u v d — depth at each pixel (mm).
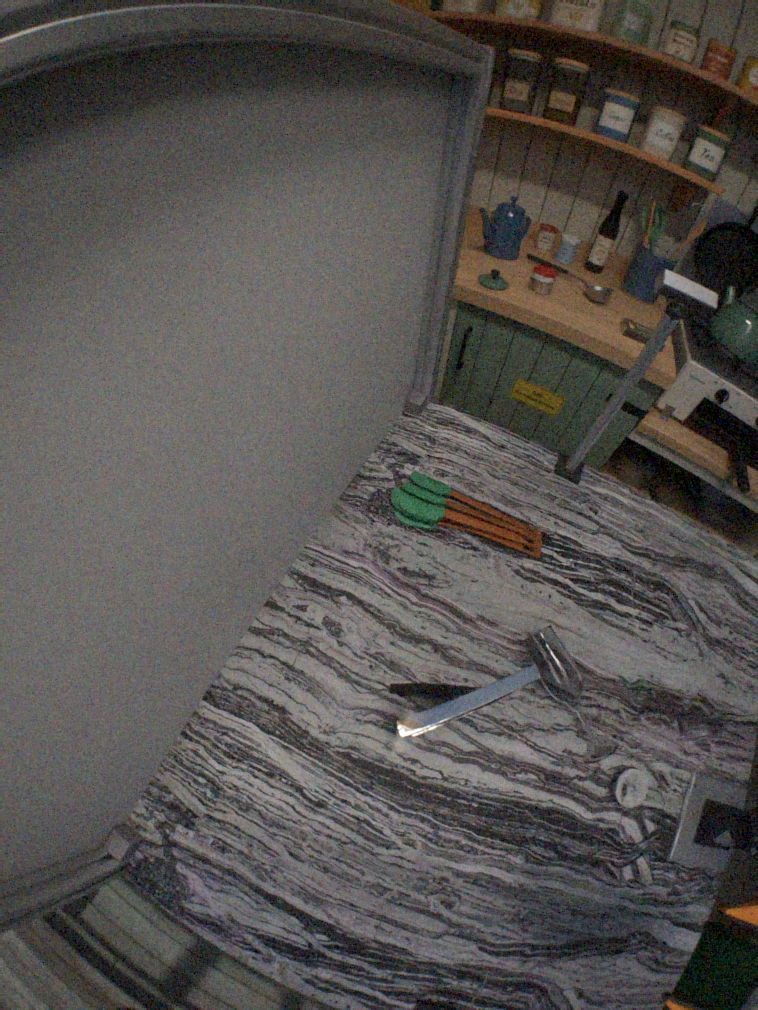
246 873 352
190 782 408
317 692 495
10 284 101
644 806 414
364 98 214
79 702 241
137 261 157
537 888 358
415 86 249
